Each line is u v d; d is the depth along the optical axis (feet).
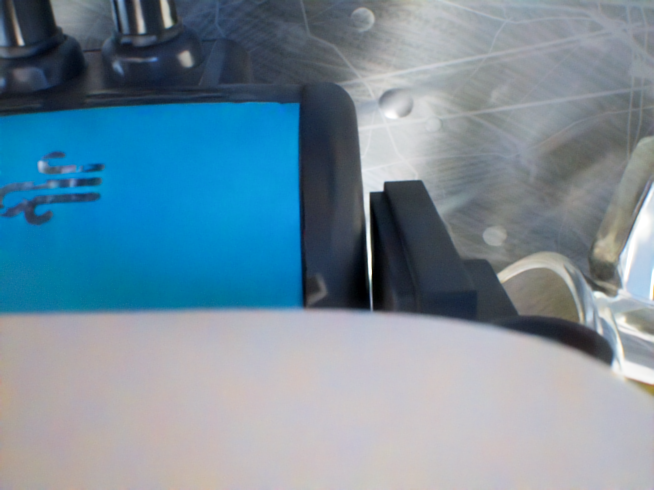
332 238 0.253
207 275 0.249
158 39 0.324
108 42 0.332
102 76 0.335
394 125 0.485
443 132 0.488
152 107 0.291
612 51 0.455
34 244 0.253
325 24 0.445
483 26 0.446
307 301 0.250
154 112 0.287
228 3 0.437
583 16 0.442
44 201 0.259
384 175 0.507
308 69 0.462
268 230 0.254
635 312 0.418
